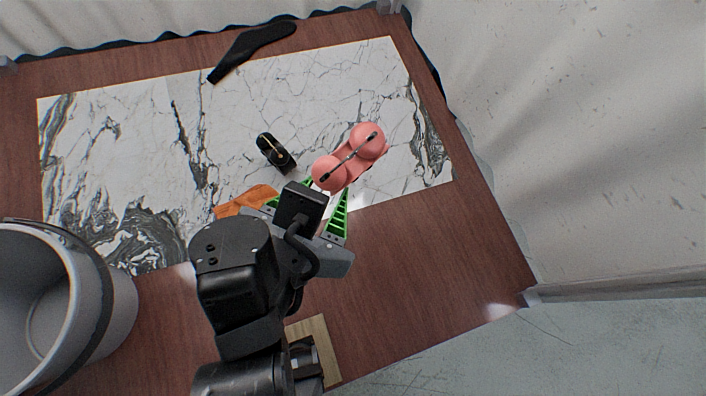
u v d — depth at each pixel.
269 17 1.003
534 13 0.624
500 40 0.716
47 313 0.663
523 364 1.515
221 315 0.202
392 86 0.978
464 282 0.795
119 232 0.739
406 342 0.731
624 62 0.515
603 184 0.606
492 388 1.463
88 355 0.513
